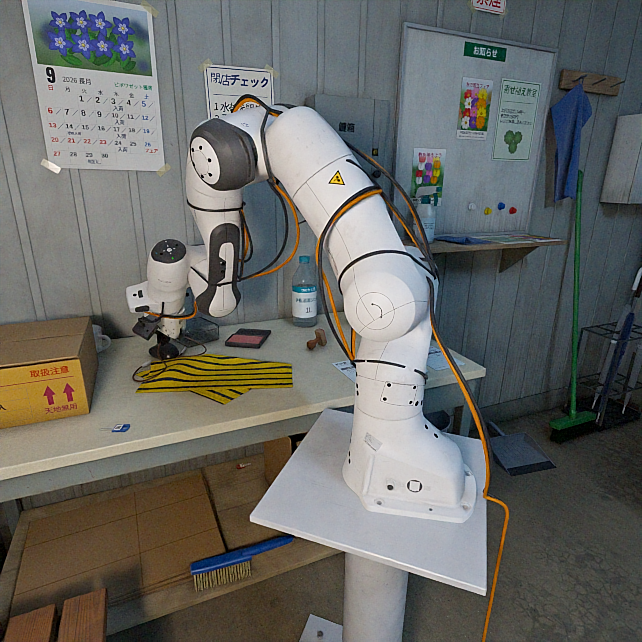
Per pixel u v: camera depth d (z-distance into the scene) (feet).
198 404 3.133
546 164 6.067
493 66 5.188
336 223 1.873
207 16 3.918
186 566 3.780
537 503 5.534
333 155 1.863
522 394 7.396
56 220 3.927
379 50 4.638
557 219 6.481
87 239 4.061
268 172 1.995
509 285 6.496
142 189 4.130
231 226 2.653
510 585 4.408
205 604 4.173
